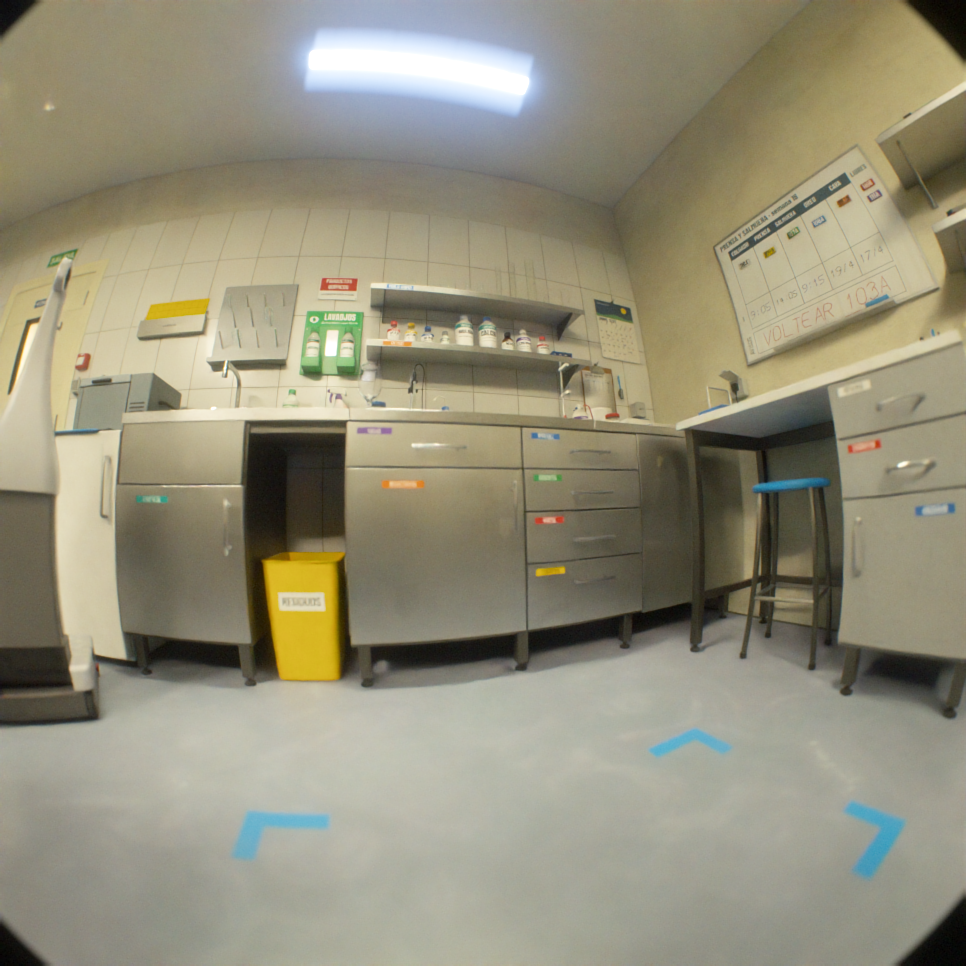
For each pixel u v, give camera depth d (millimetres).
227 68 951
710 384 1752
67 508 850
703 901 231
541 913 281
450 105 1532
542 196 2227
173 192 1539
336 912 267
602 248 2298
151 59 656
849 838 202
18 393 478
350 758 685
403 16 903
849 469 654
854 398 627
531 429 1292
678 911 229
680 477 1459
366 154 1865
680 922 209
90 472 894
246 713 814
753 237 1293
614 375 2170
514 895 320
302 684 1064
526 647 1244
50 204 1173
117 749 472
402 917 276
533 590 1232
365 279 1829
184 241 1558
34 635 459
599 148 1814
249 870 305
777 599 962
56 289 522
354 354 1682
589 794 546
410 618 1119
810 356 1149
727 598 1530
